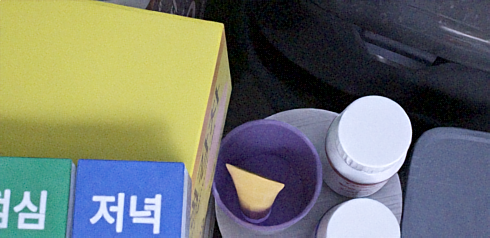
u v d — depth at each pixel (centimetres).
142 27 33.7
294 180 52.6
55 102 33.1
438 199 55.3
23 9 33.9
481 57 54.5
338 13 56.5
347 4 55.1
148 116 32.9
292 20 63.3
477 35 53.4
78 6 33.9
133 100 33.1
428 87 62.7
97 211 29.7
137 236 29.5
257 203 43.6
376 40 58.6
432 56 58.1
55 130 32.8
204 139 34.6
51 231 29.6
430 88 62.7
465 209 55.2
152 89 33.1
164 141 32.7
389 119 43.3
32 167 30.1
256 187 40.5
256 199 42.7
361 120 43.3
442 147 56.1
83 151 32.6
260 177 38.8
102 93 33.1
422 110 68.7
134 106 33.0
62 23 33.8
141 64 33.4
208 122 34.9
